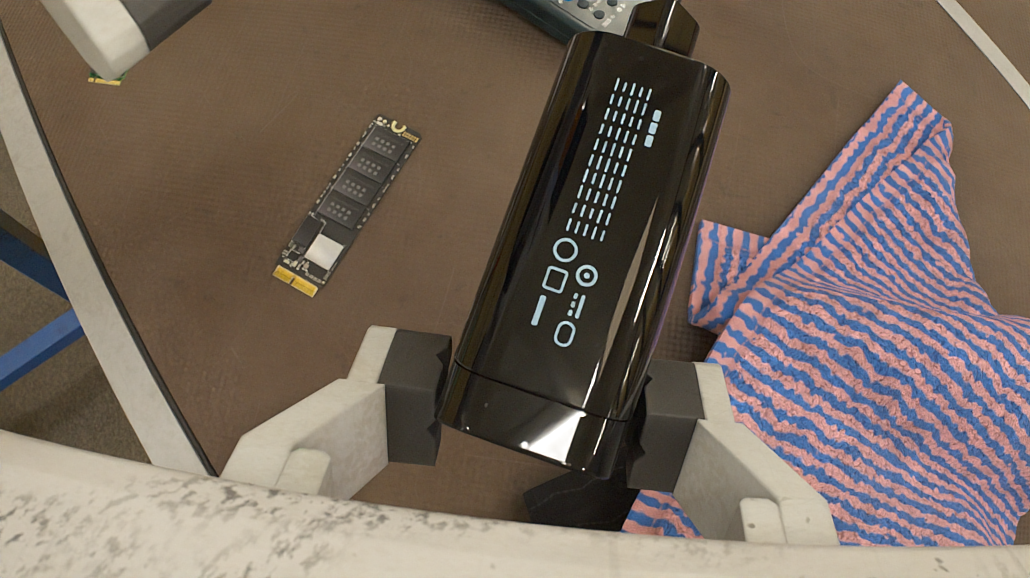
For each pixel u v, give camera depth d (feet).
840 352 0.843
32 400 3.353
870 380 0.834
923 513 0.802
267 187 1.001
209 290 0.951
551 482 0.870
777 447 0.834
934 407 0.822
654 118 0.345
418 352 0.385
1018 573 0.239
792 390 0.852
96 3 0.211
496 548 0.247
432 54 1.085
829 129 1.099
